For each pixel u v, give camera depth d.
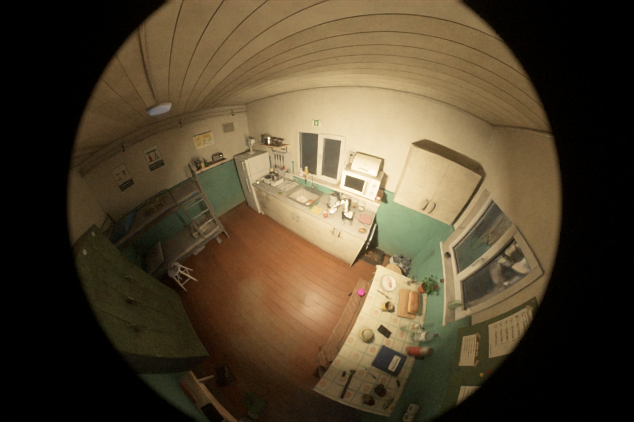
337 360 0.570
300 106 1.659
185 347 0.465
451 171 0.787
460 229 0.908
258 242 2.392
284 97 1.699
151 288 0.661
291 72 0.796
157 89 0.298
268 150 2.592
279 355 0.909
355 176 1.390
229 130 2.240
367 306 0.956
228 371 0.551
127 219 0.707
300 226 2.244
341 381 0.411
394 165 1.385
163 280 1.250
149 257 1.110
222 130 2.118
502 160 0.363
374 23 0.174
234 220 2.835
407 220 1.604
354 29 0.235
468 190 0.725
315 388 0.368
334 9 0.141
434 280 0.955
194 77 0.433
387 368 0.432
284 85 1.204
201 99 0.979
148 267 0.975
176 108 0.874
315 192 2.272
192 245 1.675
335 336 0.915
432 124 0.883
